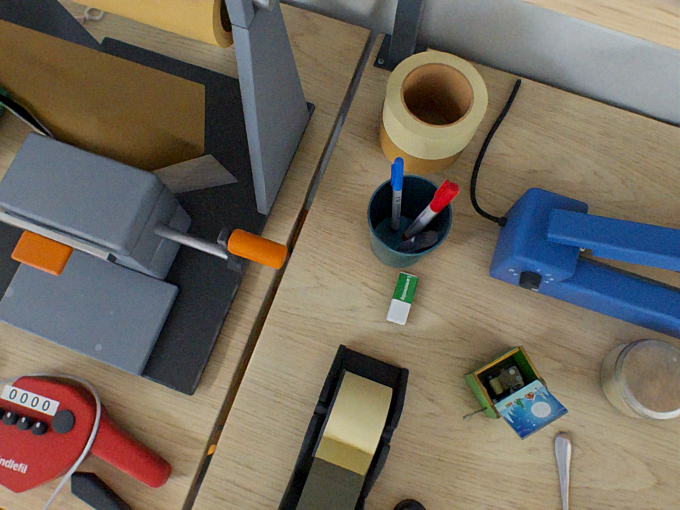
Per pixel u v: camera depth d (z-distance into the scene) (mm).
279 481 560
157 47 704
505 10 630
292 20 718
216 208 626
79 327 572
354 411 476
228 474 561
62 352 594
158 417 576
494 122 680
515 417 532
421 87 633
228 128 655
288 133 584
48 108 501
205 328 587
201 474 765
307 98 686
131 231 481
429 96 658
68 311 576
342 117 858
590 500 558
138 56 682
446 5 656
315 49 706
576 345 603
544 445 573
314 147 667
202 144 466
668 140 676
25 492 553
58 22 583
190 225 620
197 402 581
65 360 591
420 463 566
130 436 551
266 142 513
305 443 503
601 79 680
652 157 669
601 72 669
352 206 646
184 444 569
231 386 596
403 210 625
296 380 589
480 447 572
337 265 625
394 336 603
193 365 576
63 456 528
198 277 603
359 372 583
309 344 600
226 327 604
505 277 595
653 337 606
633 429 578
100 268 590
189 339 584
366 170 659
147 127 473
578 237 507
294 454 567
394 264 601
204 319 590
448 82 614
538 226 538
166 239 564
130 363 562
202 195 630
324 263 626
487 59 721
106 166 494
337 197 649
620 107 716
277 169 592
